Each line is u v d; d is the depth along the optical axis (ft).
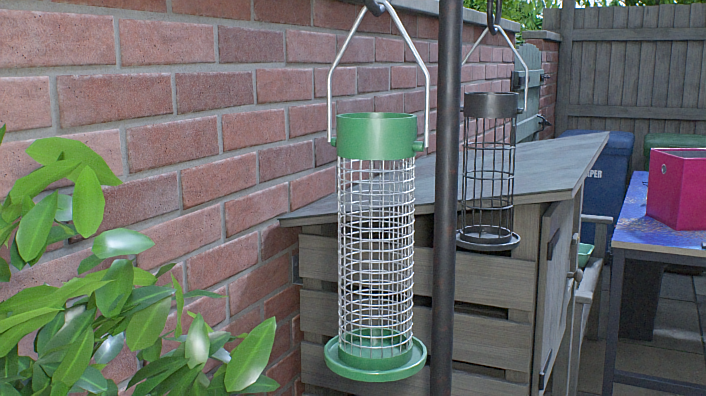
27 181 1.248
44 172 1.251
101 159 1.317
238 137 3.792
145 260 3.156
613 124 15.723
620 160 13.740
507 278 3.791
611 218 10.179
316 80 4.607
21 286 2.529
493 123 9.904
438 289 2.312
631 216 8.812
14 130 2.445
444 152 2.208
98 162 1.320
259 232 4.099
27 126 2.492
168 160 3.251
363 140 1.557
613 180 13.903
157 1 3.089
